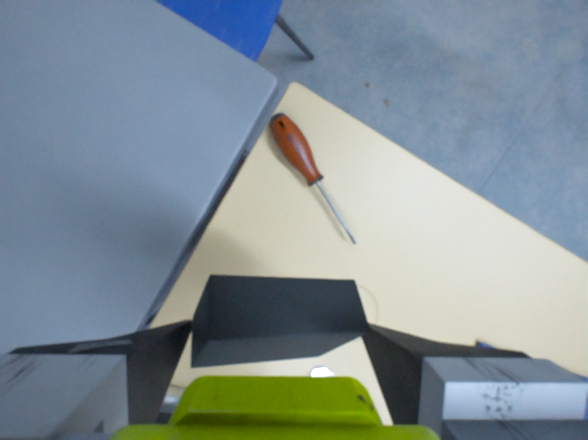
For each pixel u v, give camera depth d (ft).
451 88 3.157
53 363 0.246
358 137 0.928
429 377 0.257
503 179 3.239
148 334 0.349
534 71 3.110
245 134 0.939
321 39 3.149
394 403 0.329
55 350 0.280
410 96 3.180
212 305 0.341
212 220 0.973
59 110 0.951
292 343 0.382
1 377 0.226
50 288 1.017
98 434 0.181
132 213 0.979
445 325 0.983
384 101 3.180
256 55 1.769
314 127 0.929
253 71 0.917
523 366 0.258
